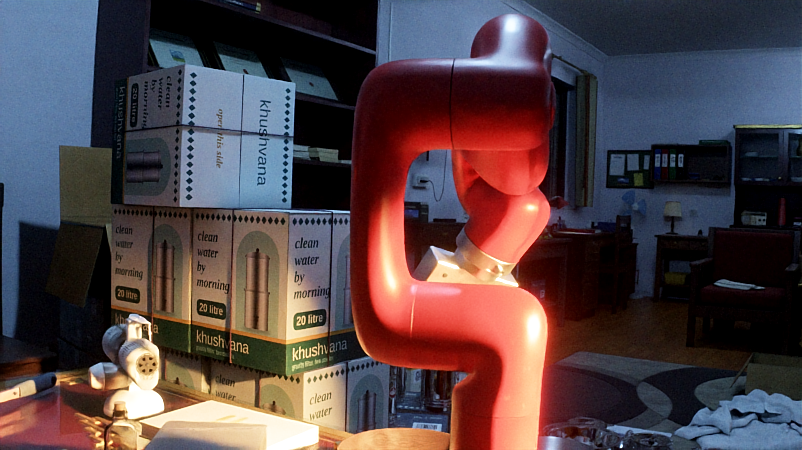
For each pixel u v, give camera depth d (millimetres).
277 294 1329
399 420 1866
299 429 1002
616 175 8062
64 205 2347
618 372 4084
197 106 1383
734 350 4800
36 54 2552
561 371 4092
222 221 1419
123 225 1598
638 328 5689
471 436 606
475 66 588
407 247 4781
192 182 1384
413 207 4481
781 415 2849
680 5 5809
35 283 2601
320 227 1383
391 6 4476
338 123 3954
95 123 2754
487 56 601
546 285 6159
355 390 1491
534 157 722
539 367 612
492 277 843
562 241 5507
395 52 4557
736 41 6878
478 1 5474
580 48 7407
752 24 6190
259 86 1493
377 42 3814
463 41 5298
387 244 616
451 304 611
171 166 1388
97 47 2752
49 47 2595
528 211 792
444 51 5071
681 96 7639
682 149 7404
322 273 1393
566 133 7531
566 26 6793
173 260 1501
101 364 1084
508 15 655
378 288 612
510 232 799
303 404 1363
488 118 580
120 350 1075
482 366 603
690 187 7600
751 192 7208
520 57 594
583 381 3858
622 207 7820
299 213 1333
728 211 7371
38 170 2592
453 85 582
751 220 7066
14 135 2500
